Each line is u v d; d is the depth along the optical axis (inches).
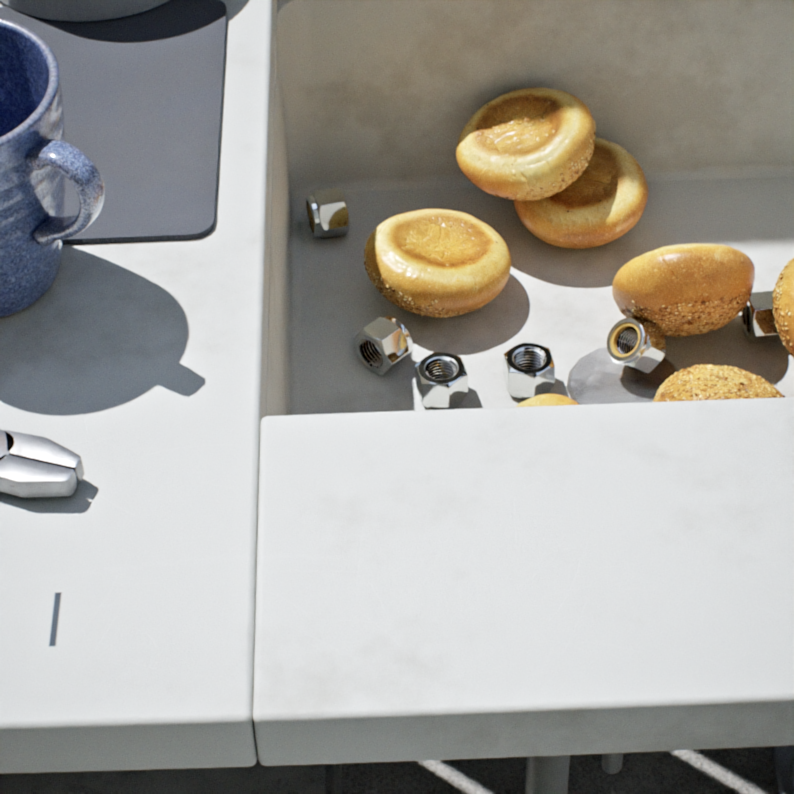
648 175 46.53
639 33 43.98
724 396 38.79
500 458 31.92
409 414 32.65
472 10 43.49
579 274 44.30
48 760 29.13
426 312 42.48
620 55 44.36
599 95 45.09
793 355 40.99
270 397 35.73
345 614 29.82
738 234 45.09
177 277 35.13
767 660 28.99
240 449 32.21
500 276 42.66
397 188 46.51
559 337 42.93
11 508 31.47
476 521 31.01
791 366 42.12
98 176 31.76
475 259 42.60
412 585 30.17
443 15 43.56
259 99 38.63
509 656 29.19
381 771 71.65
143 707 28.73
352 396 41.87
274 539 30.88
